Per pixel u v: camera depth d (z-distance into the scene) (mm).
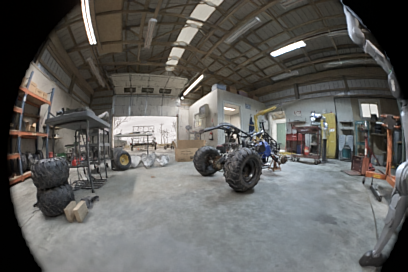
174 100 6576
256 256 367
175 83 5388
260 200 877
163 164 2235
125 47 2892
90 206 584
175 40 3931
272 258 339
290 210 672
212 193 1056
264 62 4400
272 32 2632
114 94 4790
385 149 1110
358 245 169
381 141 1268
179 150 2810
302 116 4343
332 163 2239
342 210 480
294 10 1227
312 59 2659
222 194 1031
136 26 2023
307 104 4017
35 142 762
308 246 338
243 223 610
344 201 570
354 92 2034
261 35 2974
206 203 869
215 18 2682
